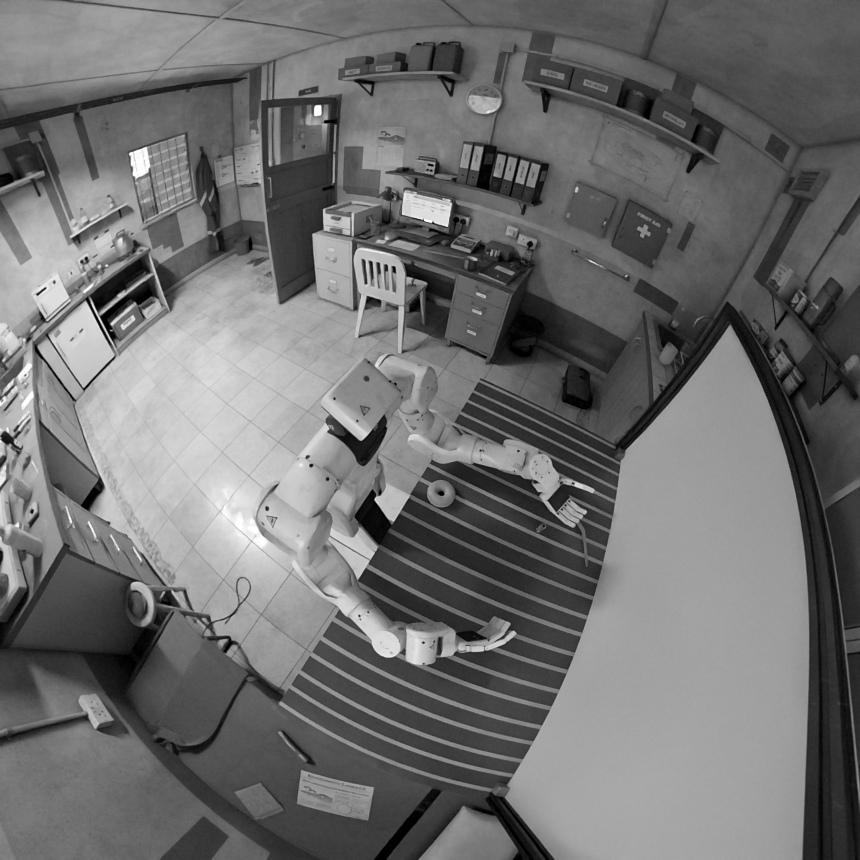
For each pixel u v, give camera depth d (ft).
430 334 8.828
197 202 7.965
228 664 2.592
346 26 2.762
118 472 4.856
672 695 1.027
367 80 4.520
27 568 1.089
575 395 7.574
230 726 2.028
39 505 1.582
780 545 0.893
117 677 1.804
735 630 0.914
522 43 2.849
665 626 1.574
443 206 6.820
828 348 1.478
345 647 2.395
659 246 5.031
